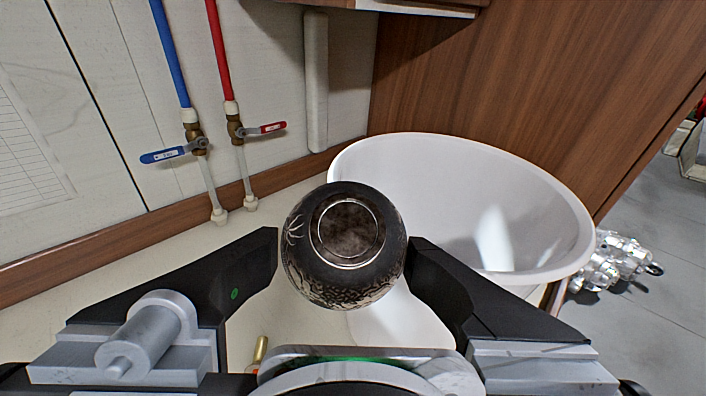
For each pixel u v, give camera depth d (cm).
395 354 6.1
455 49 61.2
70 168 40.3
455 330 11.7
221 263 11.1
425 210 47.6
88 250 45.5
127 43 38.7
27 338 38.0
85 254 45.5
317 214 13.5
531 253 33.3
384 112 81.5
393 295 26.4
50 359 6.7
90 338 7.3
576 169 54.7
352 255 13.1
